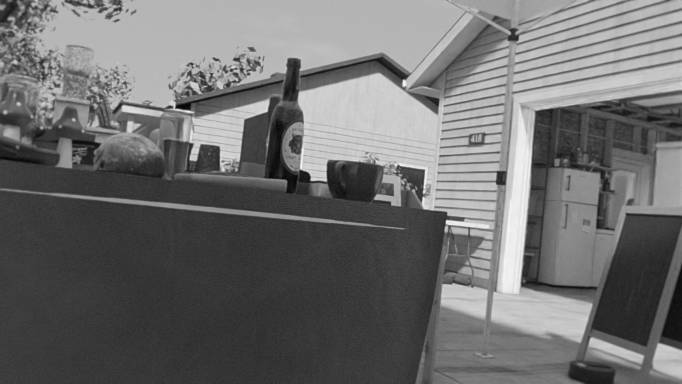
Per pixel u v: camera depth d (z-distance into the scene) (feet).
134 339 2.616
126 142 2.741
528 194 22.709
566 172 26.641
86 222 2.461
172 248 2.620
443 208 26.041
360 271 3.016
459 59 26.190
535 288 25.198
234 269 2.746
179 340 2.701
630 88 17.913
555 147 29.392
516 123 22.227
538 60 21.706
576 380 9.856
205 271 2.692
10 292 2.371
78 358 2.530
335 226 2.936
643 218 10.819
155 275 2.604
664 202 23.589
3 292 2.360
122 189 2.509
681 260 9.667
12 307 2.383
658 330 9.532
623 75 18.146
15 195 2.340
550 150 29.661
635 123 31.878
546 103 21.368
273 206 2.794
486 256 23.051
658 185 23.930
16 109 3.128
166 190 2.585
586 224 27.155
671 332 10.748
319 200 2.888
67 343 2.499
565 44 20.565
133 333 2.610
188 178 2.738
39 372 2.473
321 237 2.911
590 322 11.132
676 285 10.494
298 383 2.991
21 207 2.353
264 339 2.869
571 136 30.477
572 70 20.163
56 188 2.401
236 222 2.728
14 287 2.374
